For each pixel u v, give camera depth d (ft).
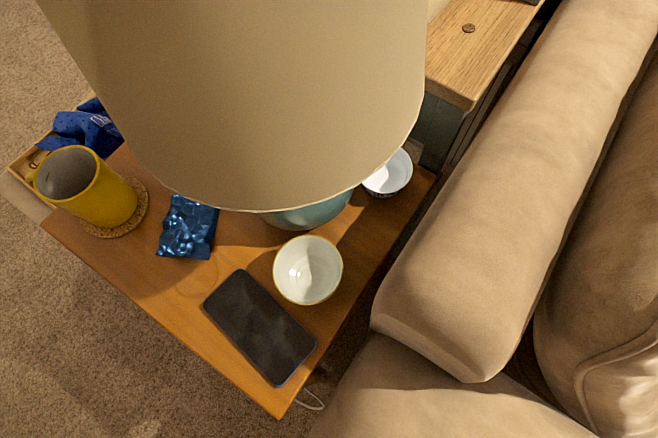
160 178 0.872
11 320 3.574
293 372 1.475
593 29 1.433
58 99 4.540
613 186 1.172
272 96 0.587
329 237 1.708
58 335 3.520
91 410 3.283
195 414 3.266
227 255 1.680
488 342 1.005
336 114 0.670
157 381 3.366
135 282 1.638
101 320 3.568
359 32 0.567
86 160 1.596
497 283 1.037
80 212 1.515
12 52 4.824
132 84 0.583
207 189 0.809
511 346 1.033
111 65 0.562
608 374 1.111
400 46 0.672
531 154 1.213
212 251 1.688
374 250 1.684
